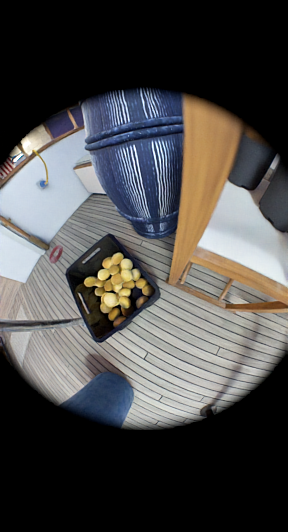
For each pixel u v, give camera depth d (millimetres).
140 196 366
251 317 433
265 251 161
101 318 485
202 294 531
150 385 395
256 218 195
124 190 354
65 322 432
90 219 1020
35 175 609
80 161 803
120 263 623
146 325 546
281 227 156
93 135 206
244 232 188
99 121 168
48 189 787
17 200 571
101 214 1014
